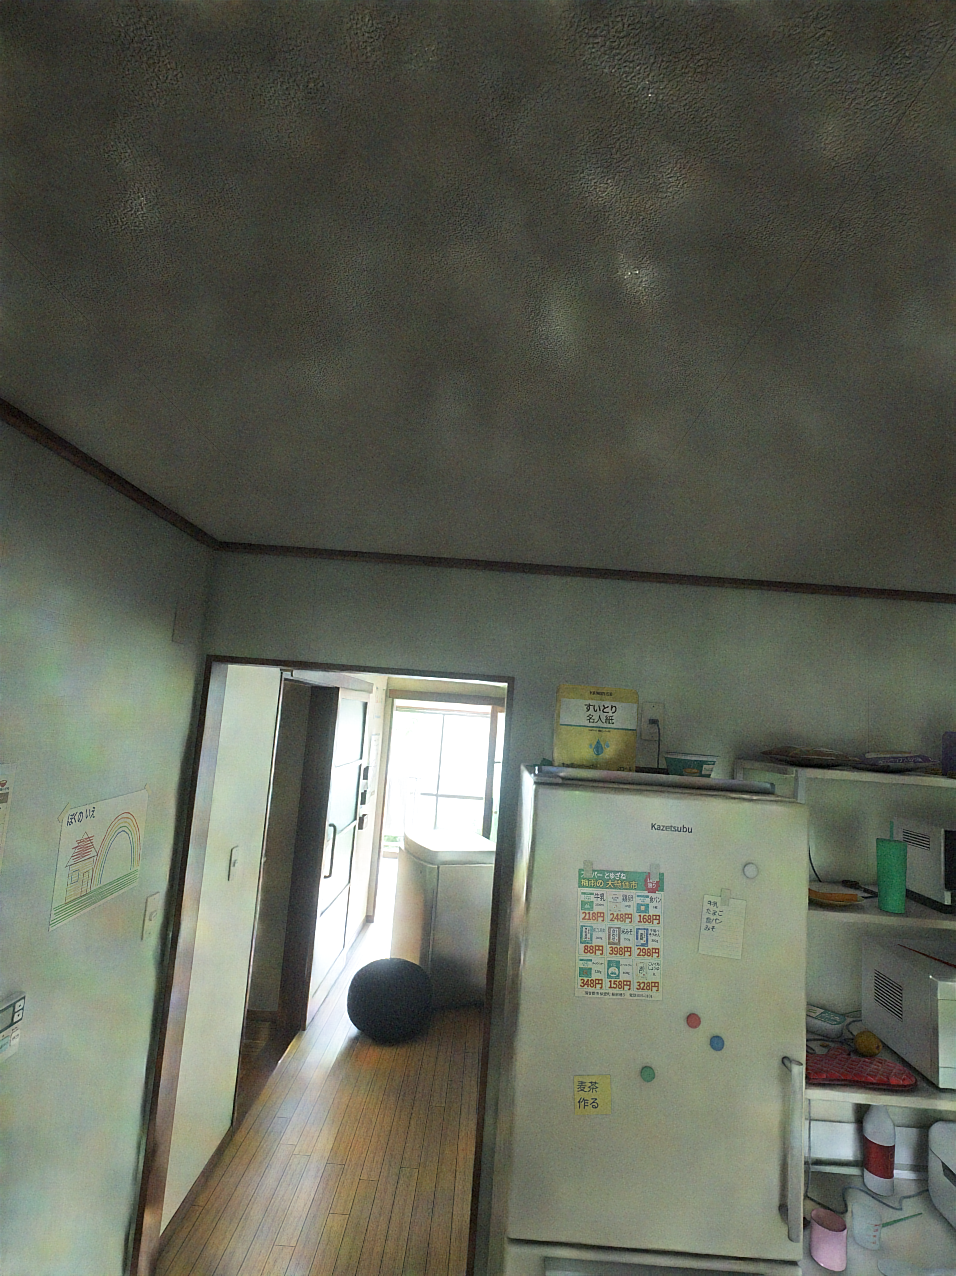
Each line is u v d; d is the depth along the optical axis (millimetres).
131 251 791
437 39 517
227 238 757
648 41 507
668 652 2182
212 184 679
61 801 1512
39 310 930
